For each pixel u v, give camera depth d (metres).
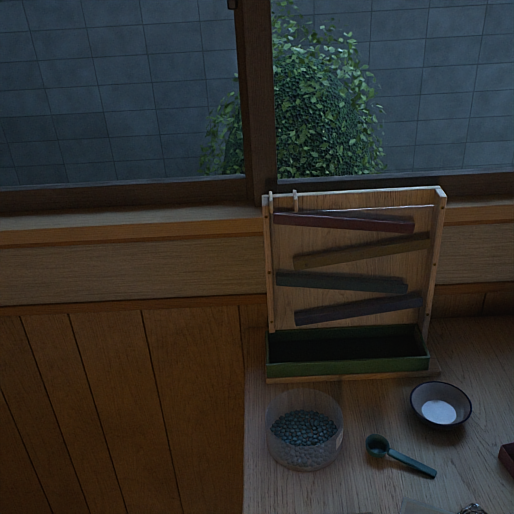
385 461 0.910
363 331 1.128
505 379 1.048
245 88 1.011
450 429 0.938
